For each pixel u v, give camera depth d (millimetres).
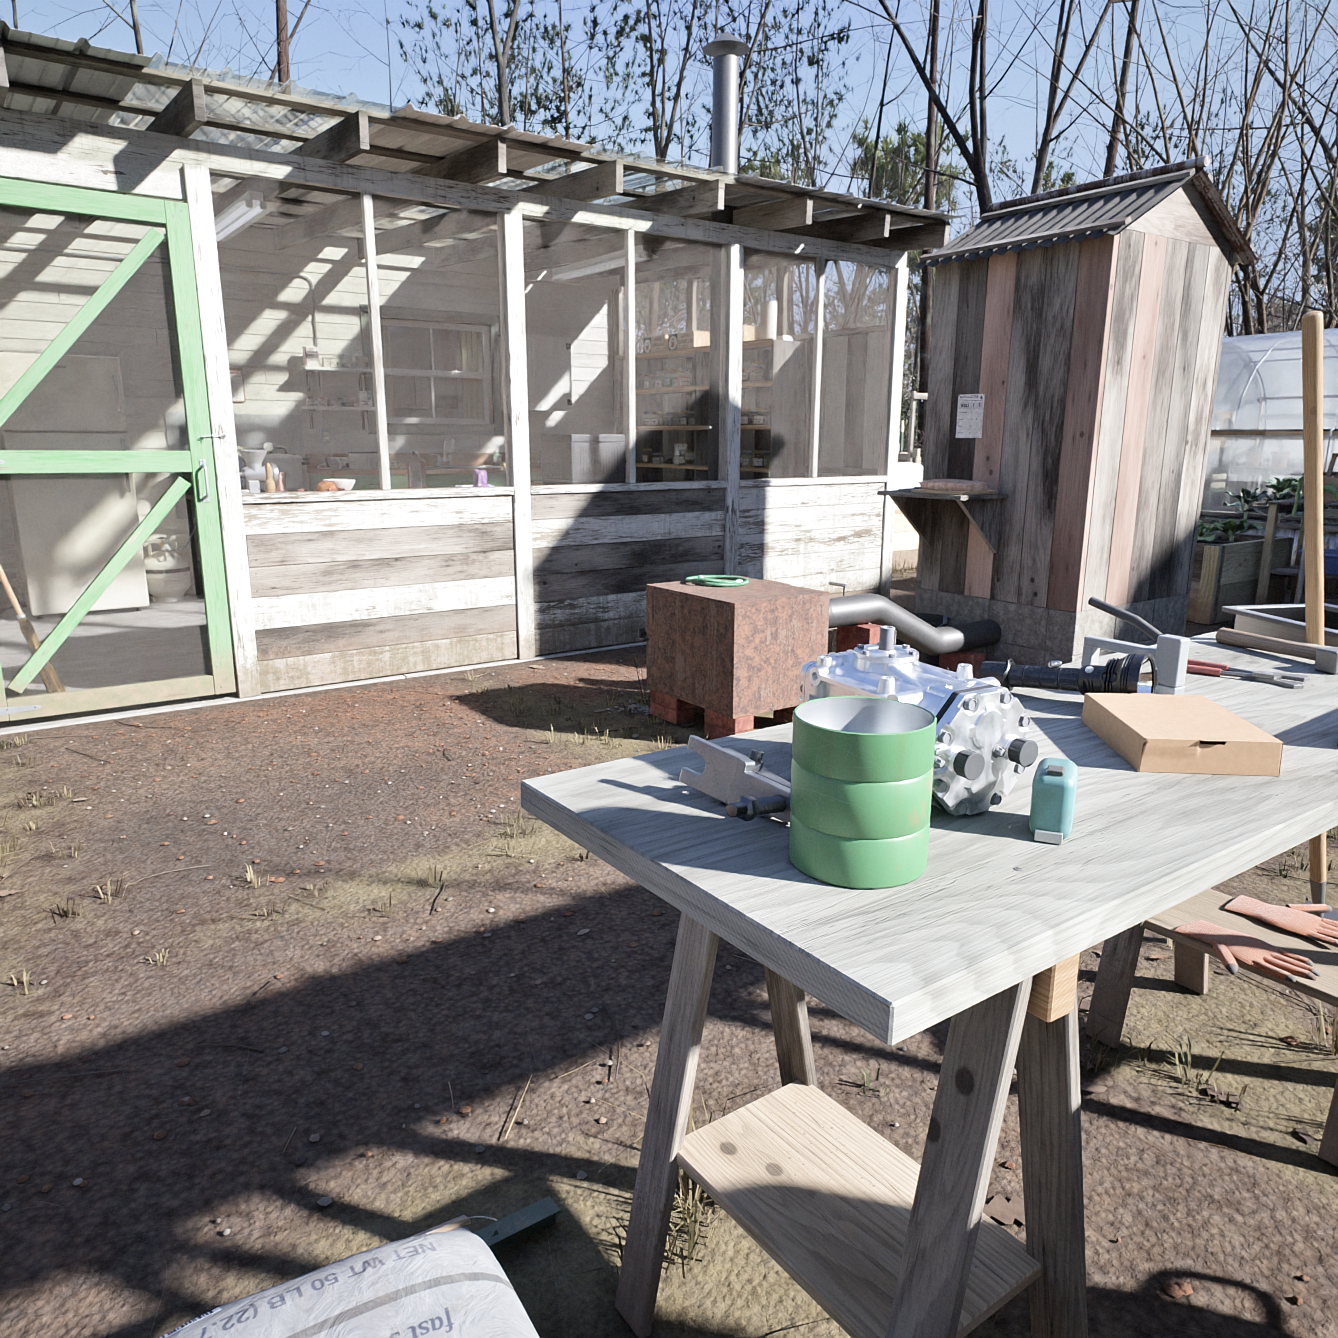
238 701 4442
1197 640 1984
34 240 6449
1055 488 4401
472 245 7328
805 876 915
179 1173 1604
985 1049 917
